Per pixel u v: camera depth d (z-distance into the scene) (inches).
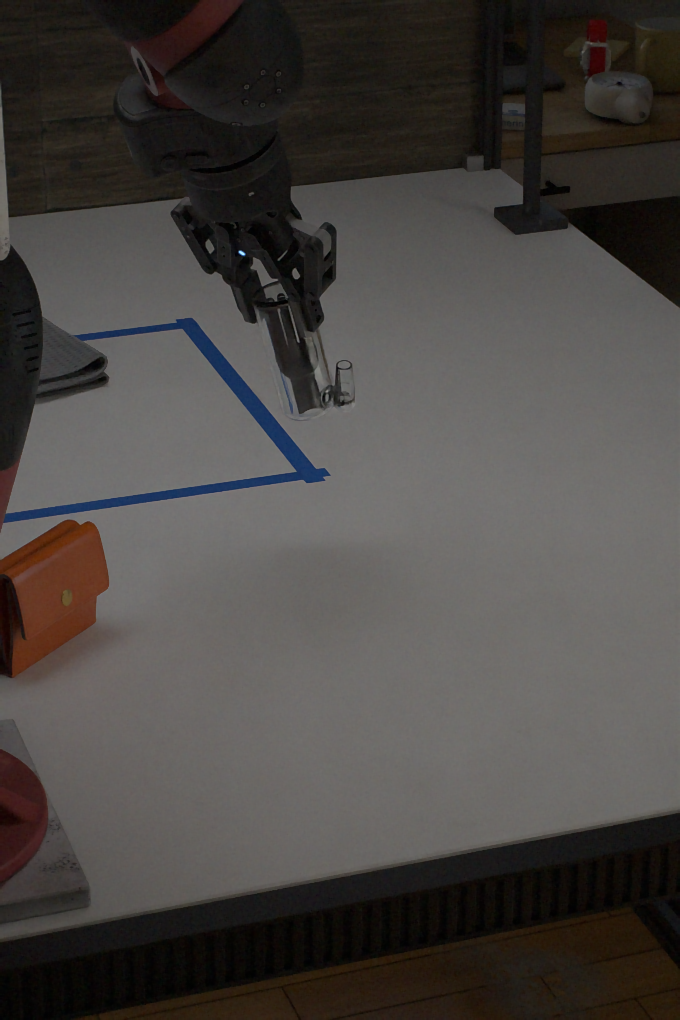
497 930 64.75
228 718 70.83
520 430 88.44
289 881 63.66
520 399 90.89
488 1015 112.47
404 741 69.68
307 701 71.66
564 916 65.26
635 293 100.32
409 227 107.40
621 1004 113.14
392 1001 113.41
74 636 75.09
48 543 73.67
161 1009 112.95
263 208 72.83
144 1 61.29
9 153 107.65
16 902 61.89
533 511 82.64
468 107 113.52
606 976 115.01
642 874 65.73
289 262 74.82
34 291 61.09
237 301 77.42
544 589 77.72
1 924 62.01
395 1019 112.24
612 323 97.45
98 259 104.05
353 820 66.12
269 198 72.77
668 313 98.37
